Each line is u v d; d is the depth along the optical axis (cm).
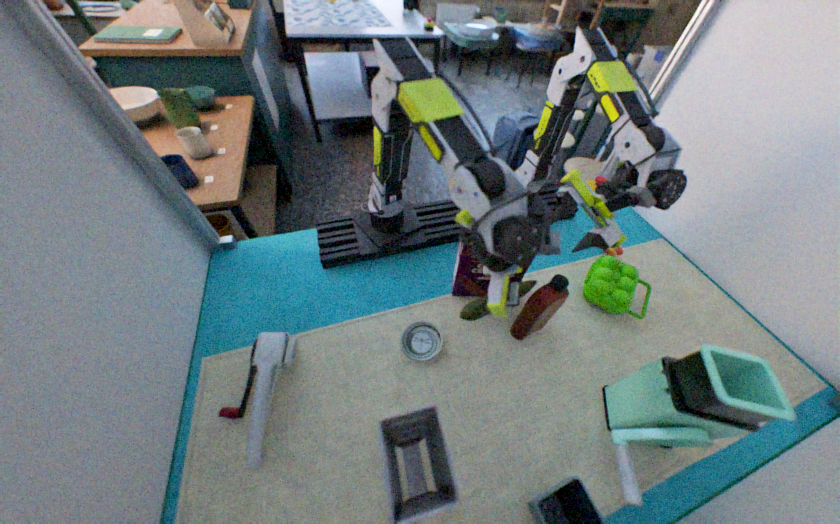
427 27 228.1
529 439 55.4
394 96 43.7
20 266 33.4
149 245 55.0
